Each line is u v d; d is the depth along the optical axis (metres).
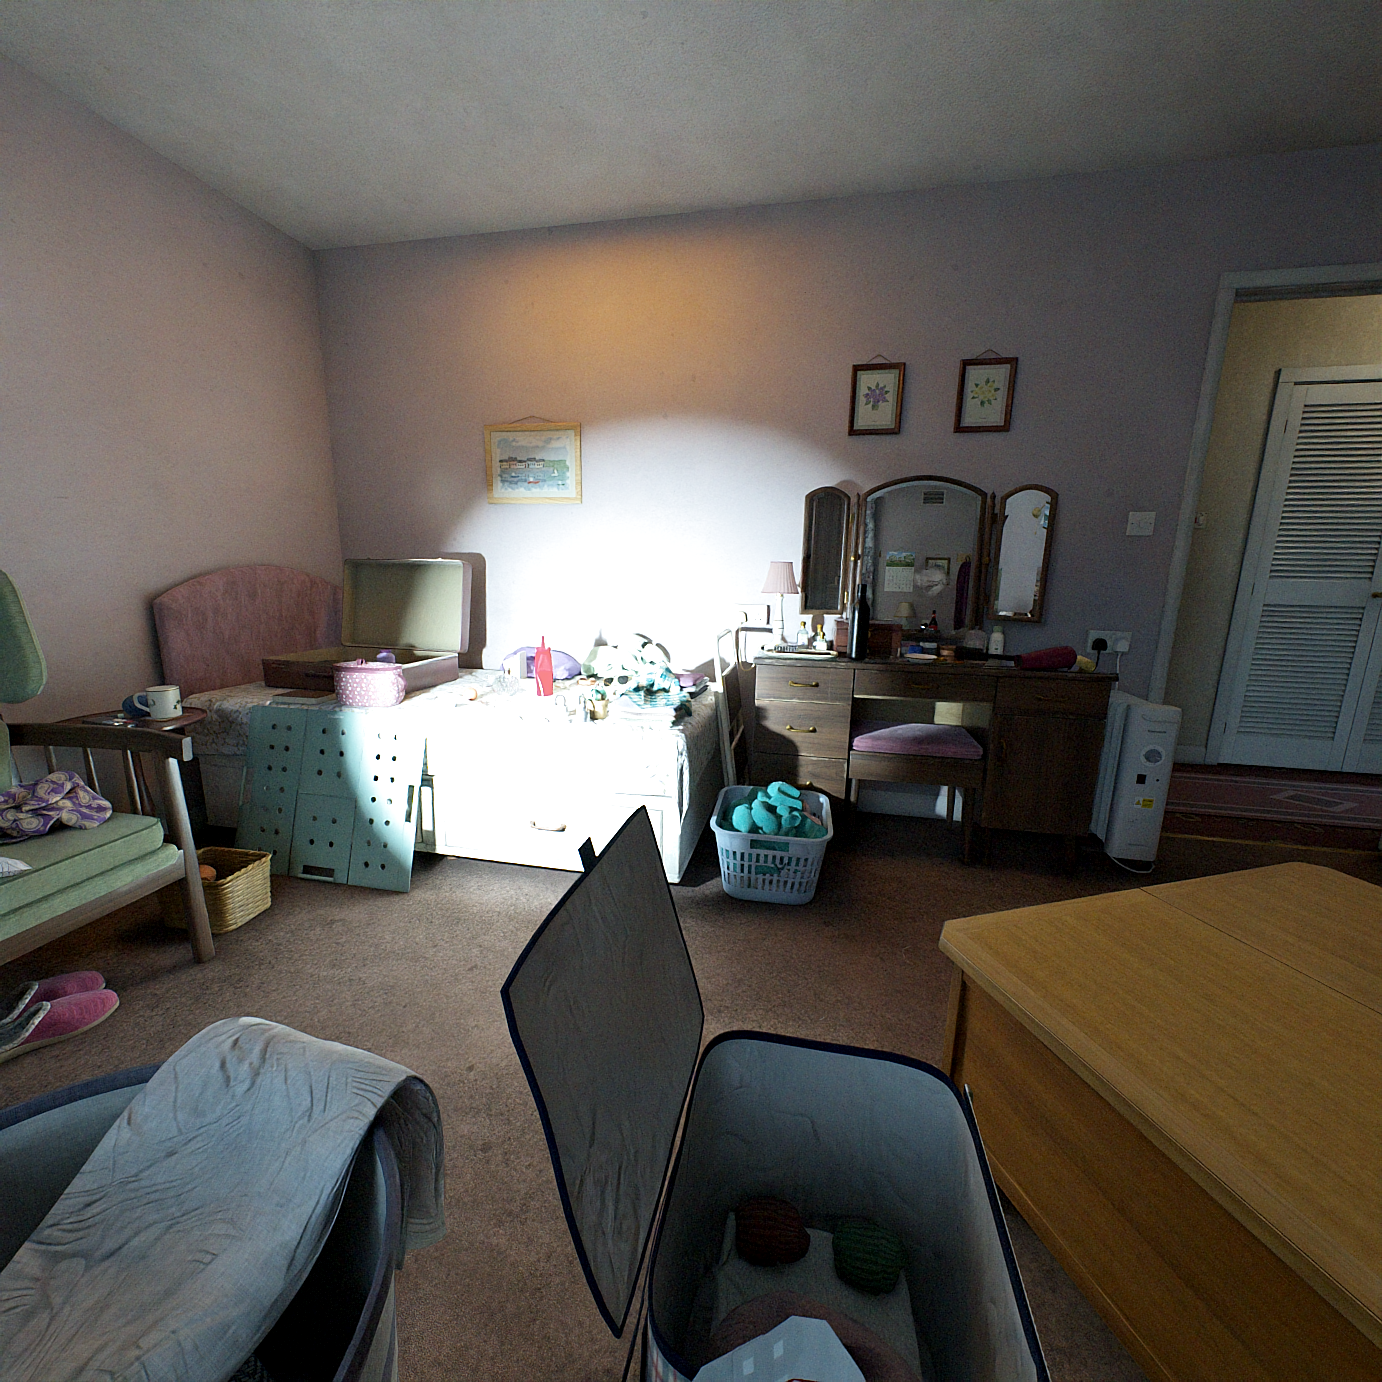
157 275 2.096
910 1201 0.820
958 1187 0.718
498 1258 0.922
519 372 2.624
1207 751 3.418
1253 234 2.029
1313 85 1.705
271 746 2.131
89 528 1.944
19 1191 0.450
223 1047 0.475
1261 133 1.892
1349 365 2.964
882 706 2.554
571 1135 0.473
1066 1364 0.811
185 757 1.491
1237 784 3.094
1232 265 2.056
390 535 2.901
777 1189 0.875
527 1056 0.438
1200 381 2.136
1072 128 1.886
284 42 1.627
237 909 1.730
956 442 2.330
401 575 2.716
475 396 2.684
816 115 1.852
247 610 2.419
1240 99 1.759
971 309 2.236
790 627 2.595
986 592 2.410
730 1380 0.412
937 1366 0.777
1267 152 1.975
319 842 2.017
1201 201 2.041
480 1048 1.322
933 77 1.702
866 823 2.543
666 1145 0.633
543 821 1.993
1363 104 1.769
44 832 1.321
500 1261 0.918
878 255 2.264
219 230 2.297
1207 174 2.024
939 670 2.056
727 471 2.525
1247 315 3.020
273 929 1.735
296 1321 0.545
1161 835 2.479
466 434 2.726
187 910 1.553
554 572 2.766
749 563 2.579
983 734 2.165
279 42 1.627
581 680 2.508
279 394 2.588
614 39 1.598
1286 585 3.205
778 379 2.416
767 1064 0.826
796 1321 0.431
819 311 2.340
